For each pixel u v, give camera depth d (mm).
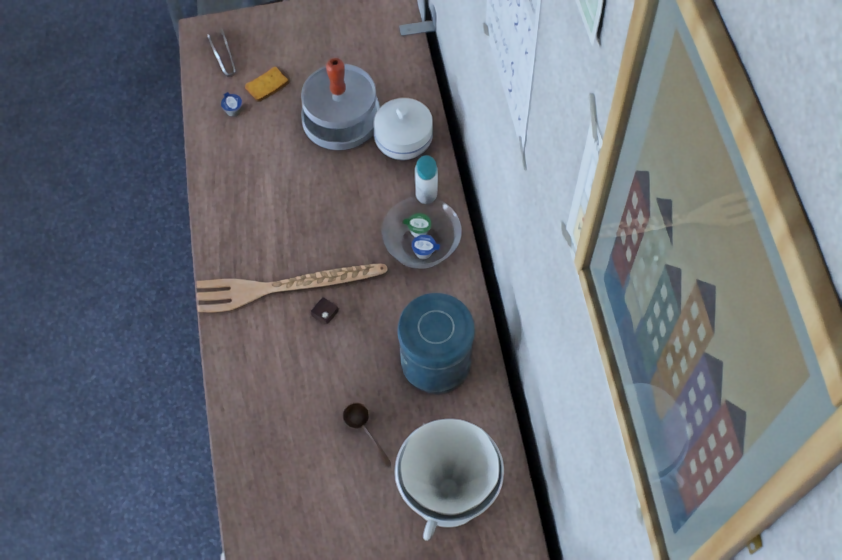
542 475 1459
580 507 1214
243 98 1760
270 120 1736
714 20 562
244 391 1501
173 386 2446
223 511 1413
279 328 1550
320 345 1537
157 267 2603
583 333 1060
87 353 2486
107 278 2588
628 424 887
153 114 2840
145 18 3019
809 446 500
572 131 966
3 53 2969
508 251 1448
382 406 1490
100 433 2385
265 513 1412
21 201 2704
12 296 2563
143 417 2406
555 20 955
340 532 1400
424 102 1752
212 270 1598
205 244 1621
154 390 2440
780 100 509
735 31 549
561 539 1379
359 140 1697
